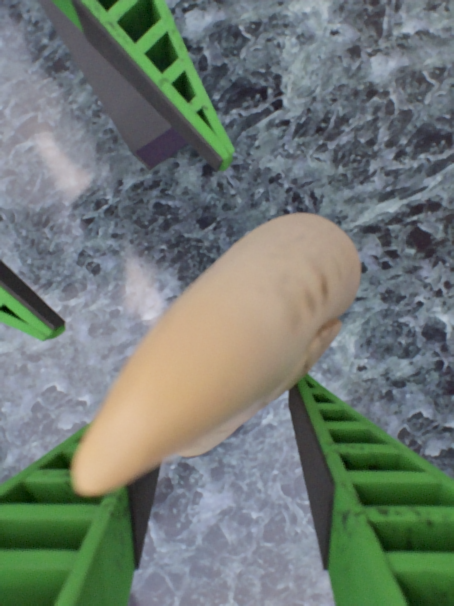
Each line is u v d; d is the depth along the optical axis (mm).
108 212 478
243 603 461
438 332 472
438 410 469
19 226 478
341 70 484
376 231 476
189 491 466
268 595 461
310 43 485
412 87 483
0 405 470
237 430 468
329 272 62
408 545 69
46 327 112
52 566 58
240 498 465
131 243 477
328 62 484
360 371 470
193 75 109
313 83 483
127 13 105
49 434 469
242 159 480
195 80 110
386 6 486
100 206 478
